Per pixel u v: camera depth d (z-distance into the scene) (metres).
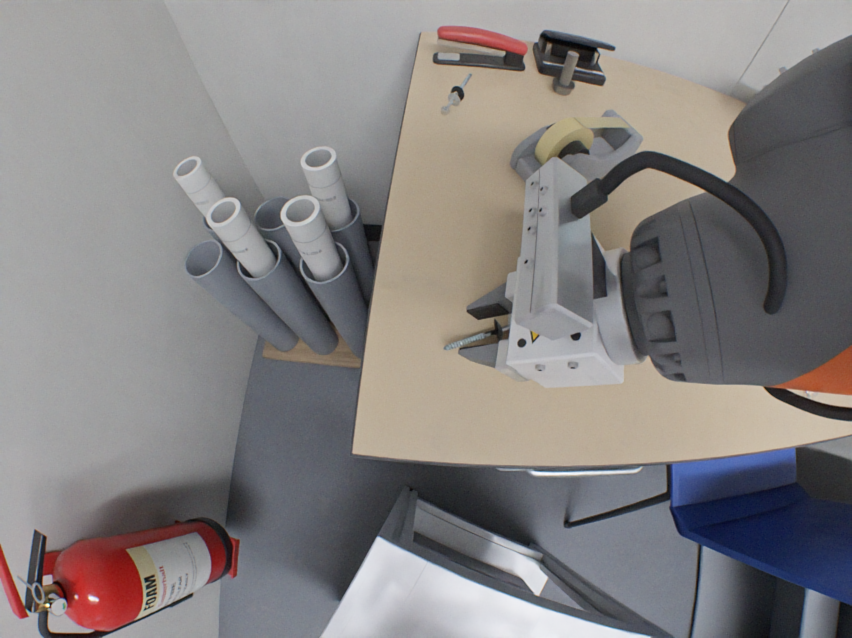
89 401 0.428
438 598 0.297
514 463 0.249
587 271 0.138
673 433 0.251
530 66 0.461
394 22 0.505
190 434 0.716
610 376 0.187
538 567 0.678
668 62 0.478
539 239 0.146
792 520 0.343
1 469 0.246
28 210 0.291
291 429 0.955
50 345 0.352
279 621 0.734
